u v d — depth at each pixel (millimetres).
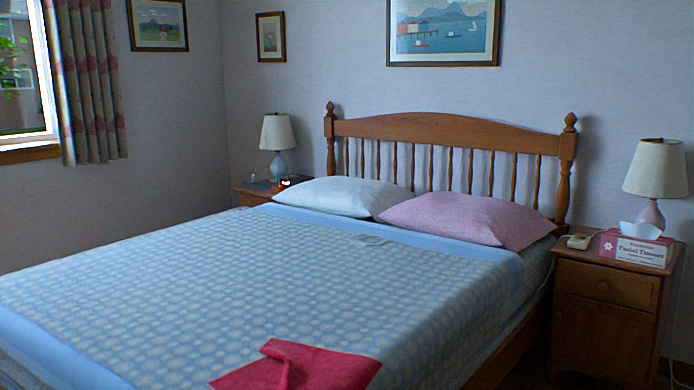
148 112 3253
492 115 2571
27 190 2765
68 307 1601
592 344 2105
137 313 1550
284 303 1611
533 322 2197
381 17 2827
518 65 2447
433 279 1769
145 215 3340
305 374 1230
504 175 2597
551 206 2490
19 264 2786
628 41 2162
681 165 1997
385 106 2927
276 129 3196
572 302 2122
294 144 3277
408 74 2800
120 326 1478
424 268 1859
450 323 1541
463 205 2305
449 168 2701
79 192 2985
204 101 3572
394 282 1750
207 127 3623
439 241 2145
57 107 2768
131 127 3178
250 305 1592
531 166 2508
